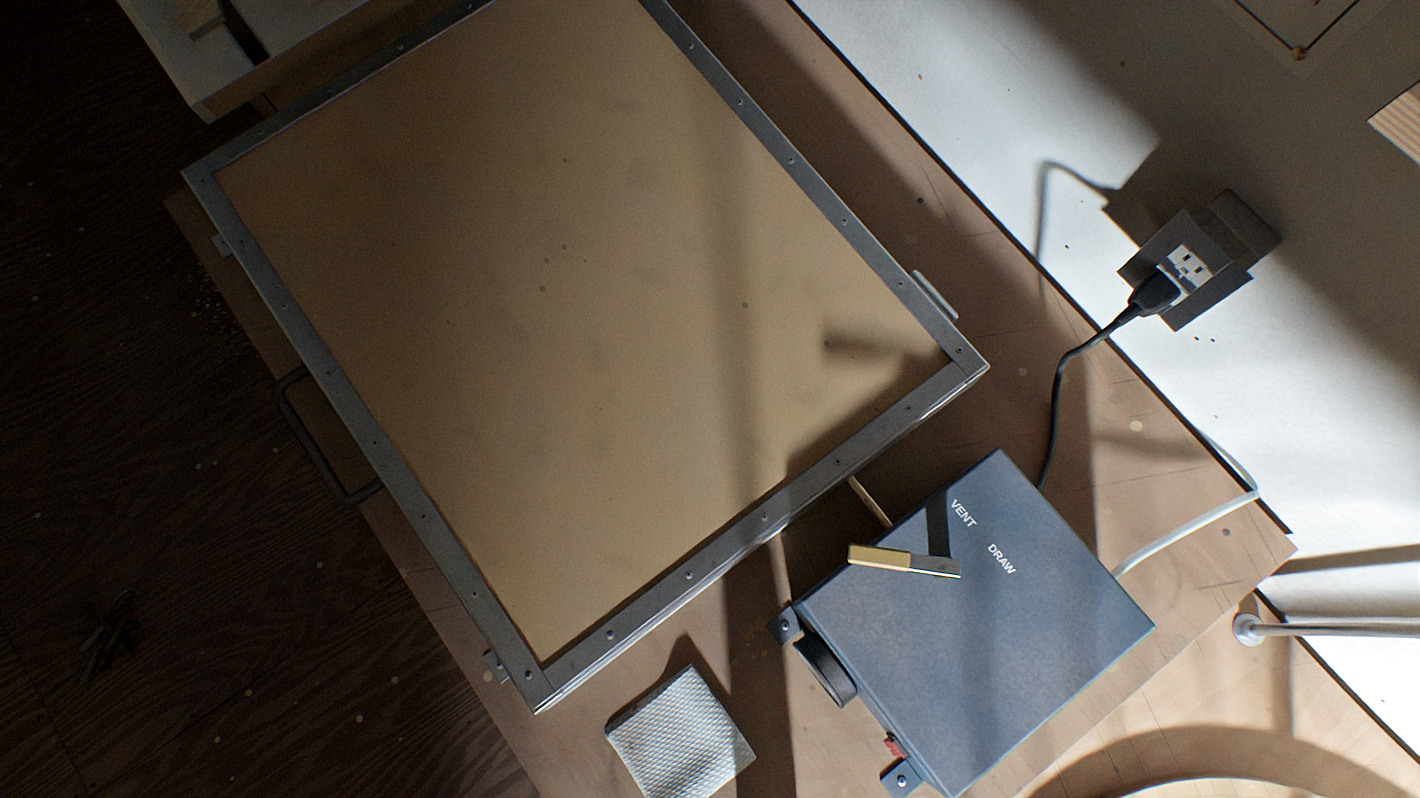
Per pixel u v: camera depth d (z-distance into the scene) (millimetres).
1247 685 920
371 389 833
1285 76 559
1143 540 837
